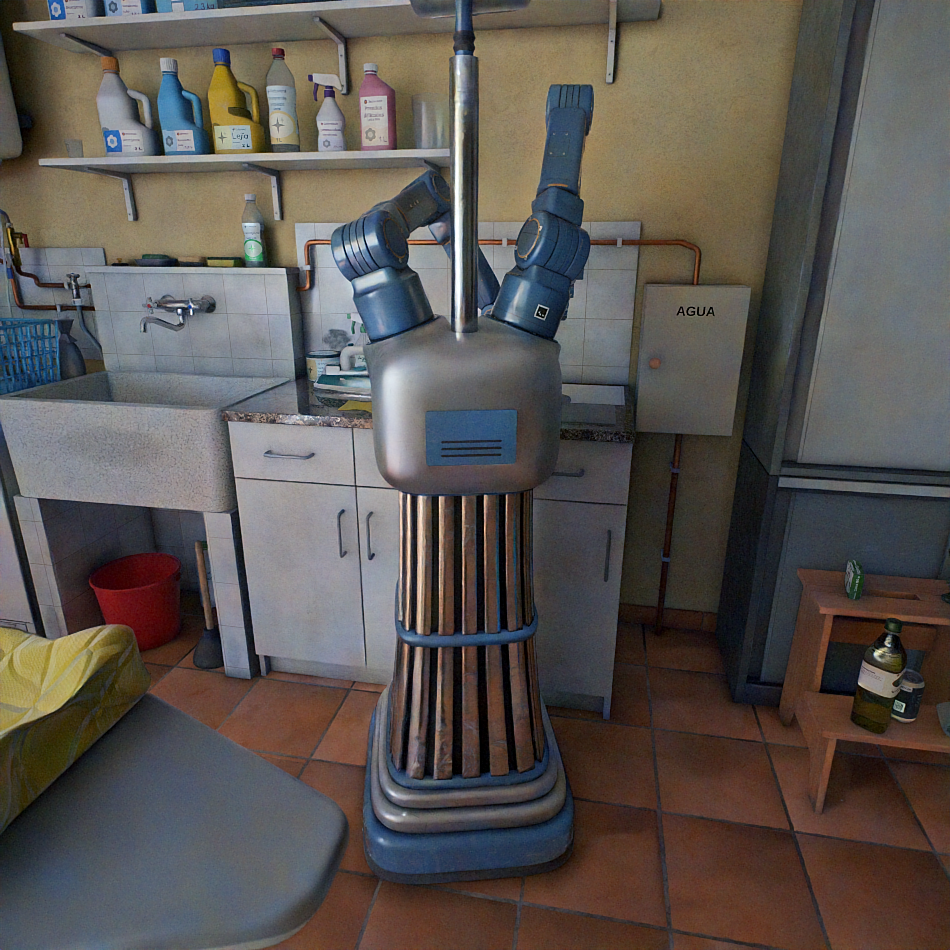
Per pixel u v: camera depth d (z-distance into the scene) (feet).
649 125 6.333
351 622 6.506
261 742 6.071
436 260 7.082
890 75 4.833
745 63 6.031
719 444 7.160
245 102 6.600
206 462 6.182
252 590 6.612
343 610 6.479
